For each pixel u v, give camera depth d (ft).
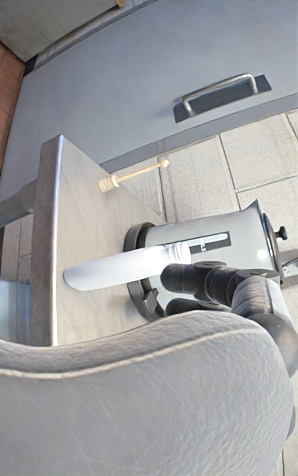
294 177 2.240
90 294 1.144
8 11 4.129
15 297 2.080
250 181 2.408
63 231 1.092
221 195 2.493
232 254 1.307
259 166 2.410
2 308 1.941
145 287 1.434
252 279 0.316
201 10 3.449
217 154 2.634
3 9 4.064
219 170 2.574
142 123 3.175
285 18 2.762
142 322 1.472
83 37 4.641
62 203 1.127
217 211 2.465
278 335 0.189
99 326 1.139
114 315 1.259
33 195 1.315
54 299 0.956
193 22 3.422
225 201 2.459
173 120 2.985
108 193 1.498
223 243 1.327
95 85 3.864
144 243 1.490
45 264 1.010
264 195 2.316
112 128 3.374
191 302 0.461
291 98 2.436
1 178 4.220
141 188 2.905
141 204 1.864
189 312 0.184
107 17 4.580
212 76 2.947
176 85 3.140
